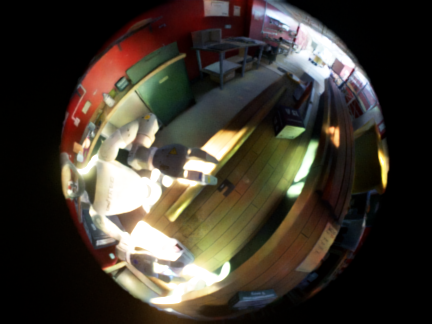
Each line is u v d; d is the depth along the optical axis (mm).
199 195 356
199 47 996
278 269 115
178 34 677
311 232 138
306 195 174
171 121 1500
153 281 178
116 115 854
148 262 130
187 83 1148
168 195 352
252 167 386
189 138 1410
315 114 484
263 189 363
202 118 1506
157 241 289
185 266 215
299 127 328
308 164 330
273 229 257
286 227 159
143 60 485
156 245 281
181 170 226
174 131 1445
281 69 2129
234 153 401
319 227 139
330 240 116
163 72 762
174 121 1498
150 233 297
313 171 201
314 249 118
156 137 1421
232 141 377
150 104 929
